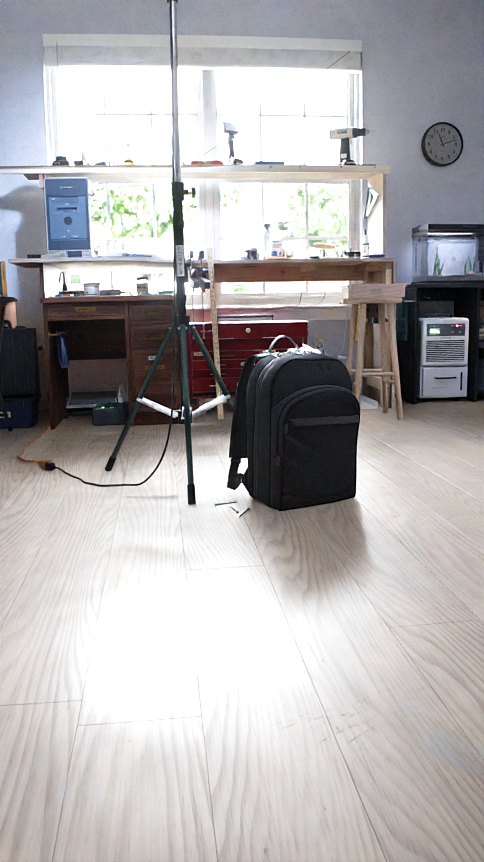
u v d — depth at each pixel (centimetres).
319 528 182.1
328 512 196.0
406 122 406.5
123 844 74.4
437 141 408.6
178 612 133.3
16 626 128.1
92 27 376.6
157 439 310.0
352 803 80.2
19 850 73.4
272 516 193.4
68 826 77.1
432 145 408.7
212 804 80.6
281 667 112.0
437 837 74.2
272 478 197.2
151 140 402.0
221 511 199.1
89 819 78.3
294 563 157.7
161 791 83.0
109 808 80.1
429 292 422.8
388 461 257.6
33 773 86.4
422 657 114.0
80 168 350.0
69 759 89.3
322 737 93.2
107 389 414.2
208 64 386.8
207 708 100.7
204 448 288.2
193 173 371.8
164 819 78.2
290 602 136.9
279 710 99.9
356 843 73.9
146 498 214.2
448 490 215.9
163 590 144.0
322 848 73.3
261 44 387.2
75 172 350.1
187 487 207.5
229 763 88.1
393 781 83.8
